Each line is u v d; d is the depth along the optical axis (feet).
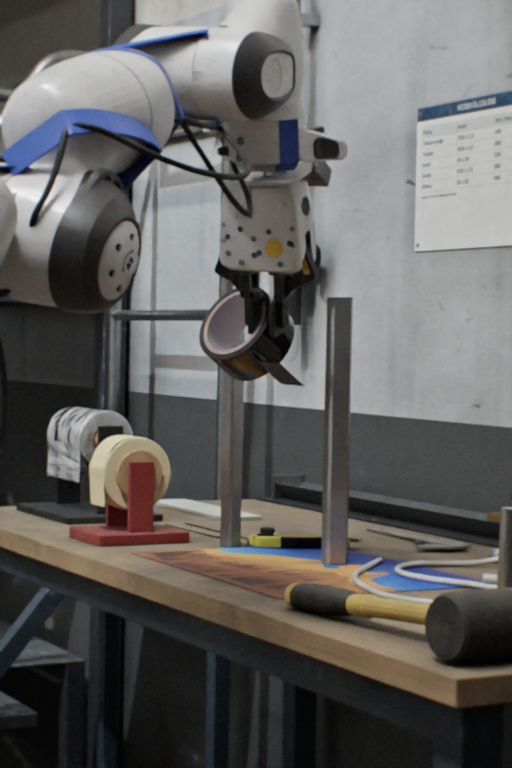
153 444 6.871
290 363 9.313
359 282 8.678
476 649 4.351
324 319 8.989
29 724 8.911
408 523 7.672
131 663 11.190
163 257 10.779
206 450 10.223
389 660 4.509
